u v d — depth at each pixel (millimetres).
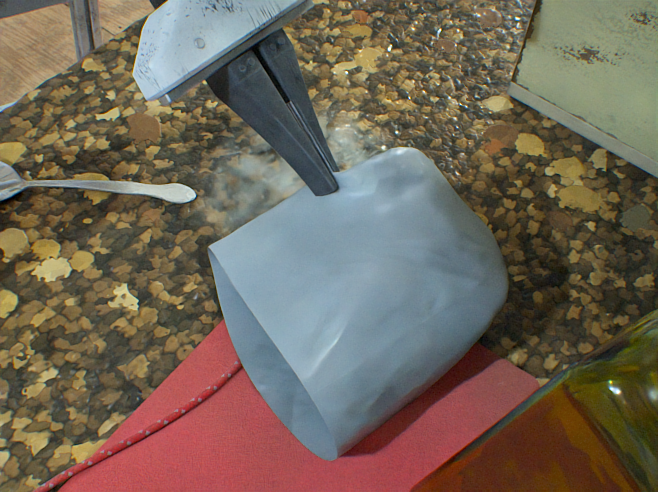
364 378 561
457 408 618
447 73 820
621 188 756
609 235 726
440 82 812
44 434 587
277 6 579
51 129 740
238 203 712
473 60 833
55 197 700
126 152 733
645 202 750
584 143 783
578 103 770
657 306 689
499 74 825
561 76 764
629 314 682
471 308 595
